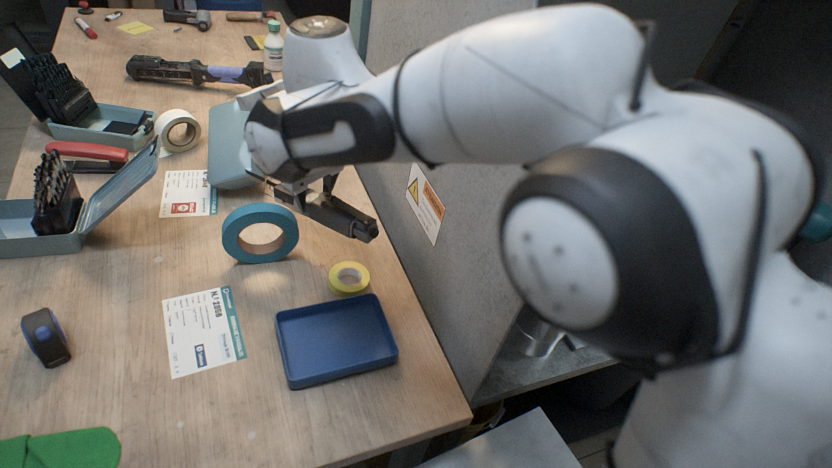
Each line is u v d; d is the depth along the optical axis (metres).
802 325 0.228
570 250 0.219
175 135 1.113
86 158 0.958
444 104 0.348
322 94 0.538
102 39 1.404
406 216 0.972
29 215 0.858
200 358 0.714
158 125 1.020
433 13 0.752
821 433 0.220
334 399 0.699
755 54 1.255
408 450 0.803
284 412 0.674
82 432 0.603
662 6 1.091
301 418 0.671
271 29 1.347
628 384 1.456
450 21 0.706
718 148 0.239
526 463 0.781
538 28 0.290
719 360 0.224
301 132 0.454
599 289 0.216
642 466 0.299
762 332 0.231
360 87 0.406
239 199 0.985
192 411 0.656
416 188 0.904
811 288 0.246
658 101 0.290
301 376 0.715
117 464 0.593
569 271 0.221
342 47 0.561
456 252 0.786
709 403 0.248
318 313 0.799
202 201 0.963
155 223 0.901
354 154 0.411
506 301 0.664
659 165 0.225
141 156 0.838
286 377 0.699
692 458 0.261
